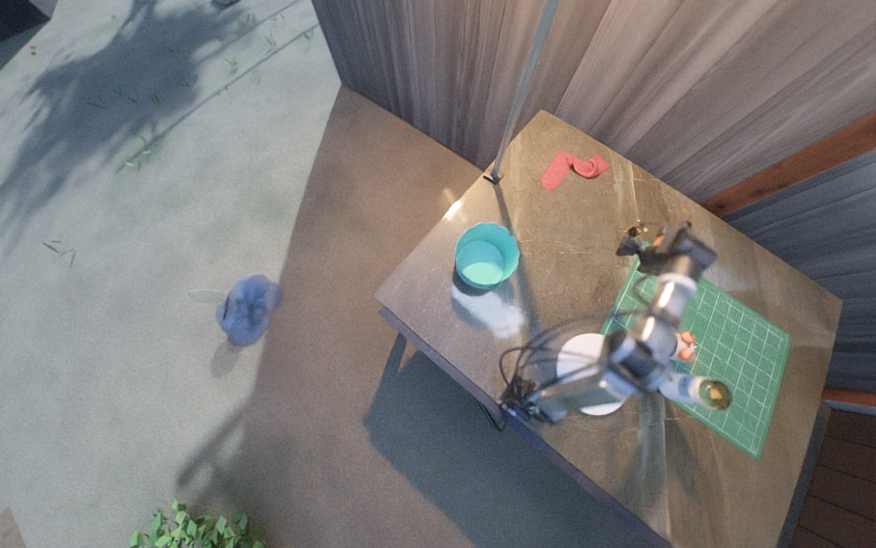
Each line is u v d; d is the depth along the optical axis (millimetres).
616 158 970
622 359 393
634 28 687
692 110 735
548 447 664
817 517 1018
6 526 1110
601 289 802
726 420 657
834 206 754
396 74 1599
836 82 495
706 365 709
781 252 974
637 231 811
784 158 655
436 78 1402
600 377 415
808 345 715
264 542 1103
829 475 1073
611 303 786
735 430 647
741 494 596
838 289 905
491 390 716
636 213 888
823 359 698
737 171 762
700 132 762
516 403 624
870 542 852
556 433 672
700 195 903
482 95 1285
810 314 746
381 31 1382
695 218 876
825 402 1227
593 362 410
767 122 629
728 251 830
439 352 755
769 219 926
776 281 788
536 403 559
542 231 873
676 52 662
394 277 834
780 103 585
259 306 1486
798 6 462
